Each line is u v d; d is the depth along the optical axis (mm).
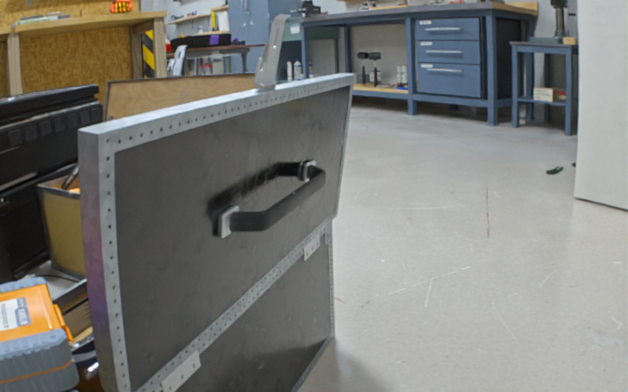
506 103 3615
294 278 800
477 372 844
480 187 2014
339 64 5776
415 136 3207
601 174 1663
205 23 8273
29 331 443
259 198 607
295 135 674
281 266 724
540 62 3757
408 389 819
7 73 2924
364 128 3585
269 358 725
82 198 347
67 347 441
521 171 2239
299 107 666
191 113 432
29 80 3069
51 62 3140
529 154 2589
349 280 1263
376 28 5188
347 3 5456
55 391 429
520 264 1276
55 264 1348
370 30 5265
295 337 816
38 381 416
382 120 3943
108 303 369
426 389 814
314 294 889
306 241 809
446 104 4663
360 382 851
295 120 663
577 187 1762
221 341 593
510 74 3758
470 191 1966
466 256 1359
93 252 357
